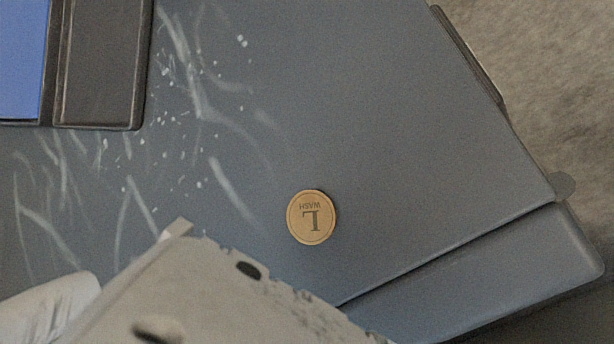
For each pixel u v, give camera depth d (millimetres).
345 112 201
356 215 195
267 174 218
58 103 285
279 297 84
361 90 198
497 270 168
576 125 829
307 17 213
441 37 183
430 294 179
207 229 233
